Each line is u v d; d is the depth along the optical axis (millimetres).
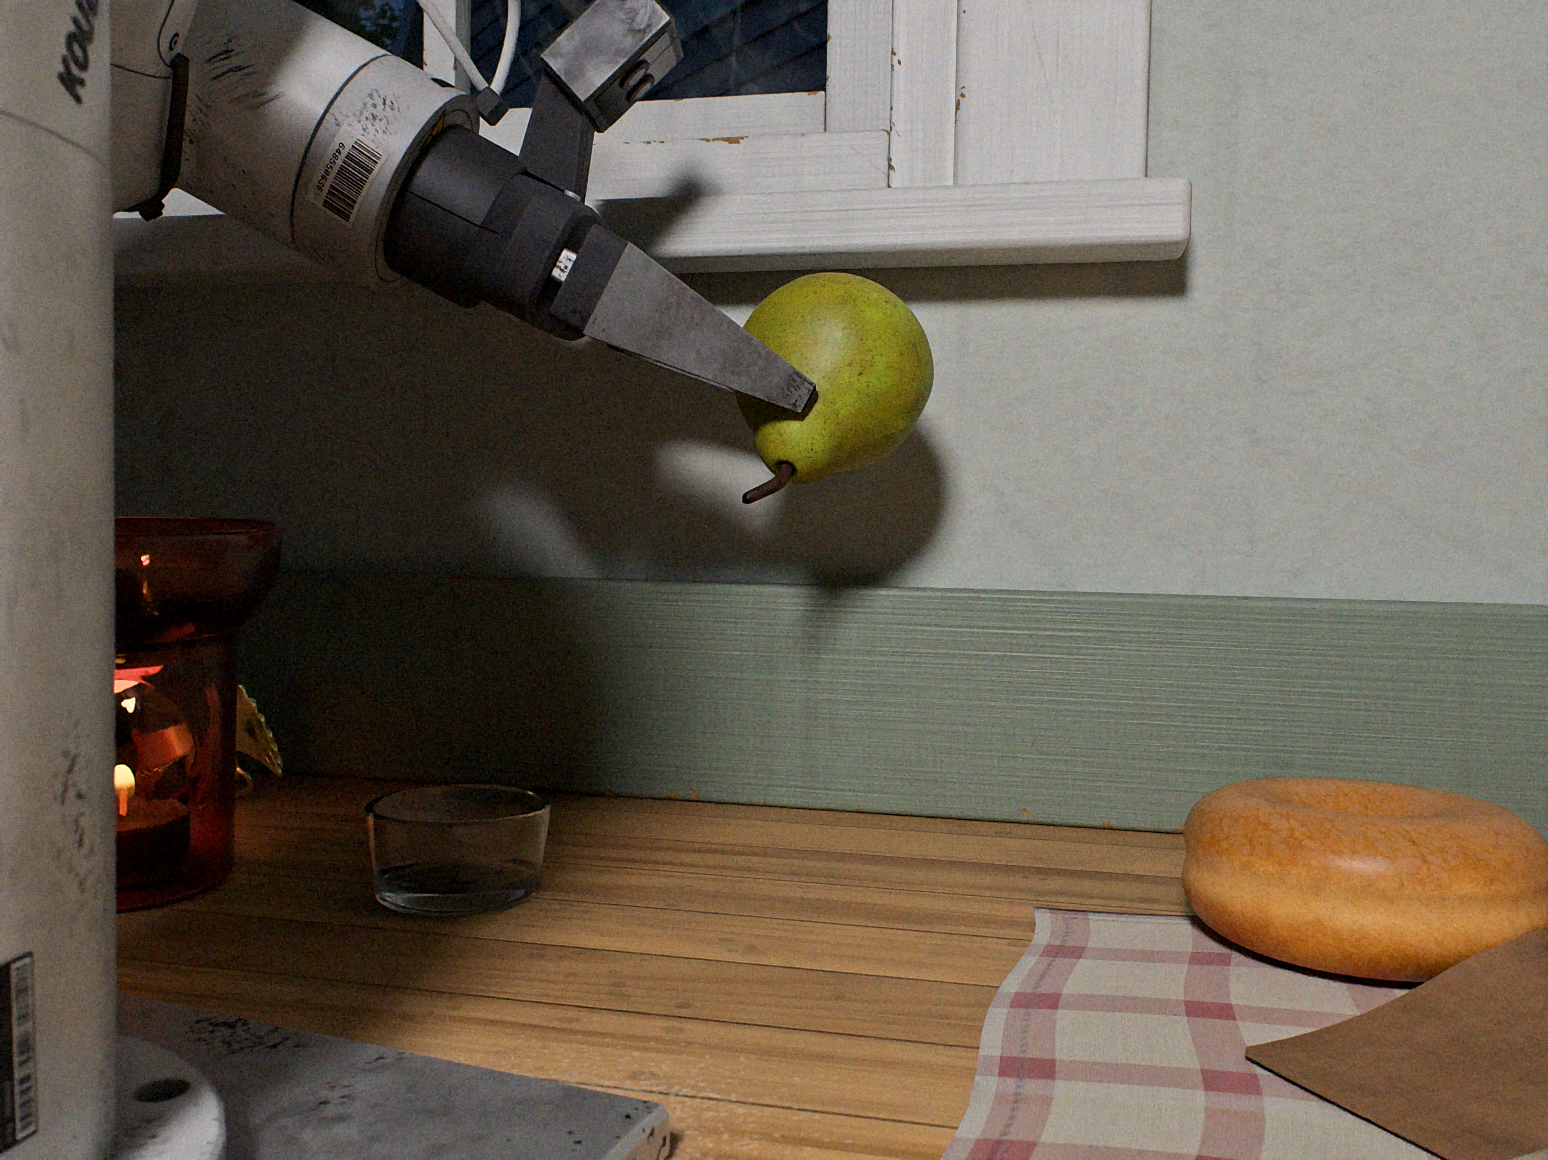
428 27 654
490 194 421
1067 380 508
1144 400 502
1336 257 485
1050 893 405
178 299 593
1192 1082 267
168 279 571
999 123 498
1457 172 474
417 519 571
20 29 163
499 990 315
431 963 333
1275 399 491
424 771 550
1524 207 470
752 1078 268
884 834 478
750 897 396
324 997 309
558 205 390
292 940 349
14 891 165
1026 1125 246
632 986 319
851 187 523
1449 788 462
